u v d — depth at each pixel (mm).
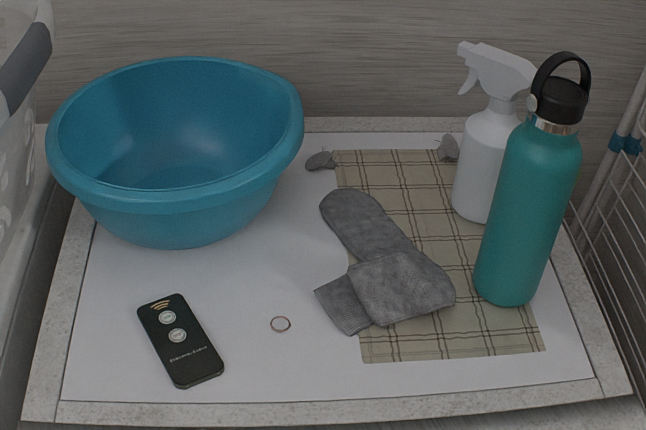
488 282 691
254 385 624
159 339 649
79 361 631
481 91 1091
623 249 1294
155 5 949
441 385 630
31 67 619
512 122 732
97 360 634
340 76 1056
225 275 730
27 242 758
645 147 1191
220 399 610
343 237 771
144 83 832
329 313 686
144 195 629
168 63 828
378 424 592
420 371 643
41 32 651
